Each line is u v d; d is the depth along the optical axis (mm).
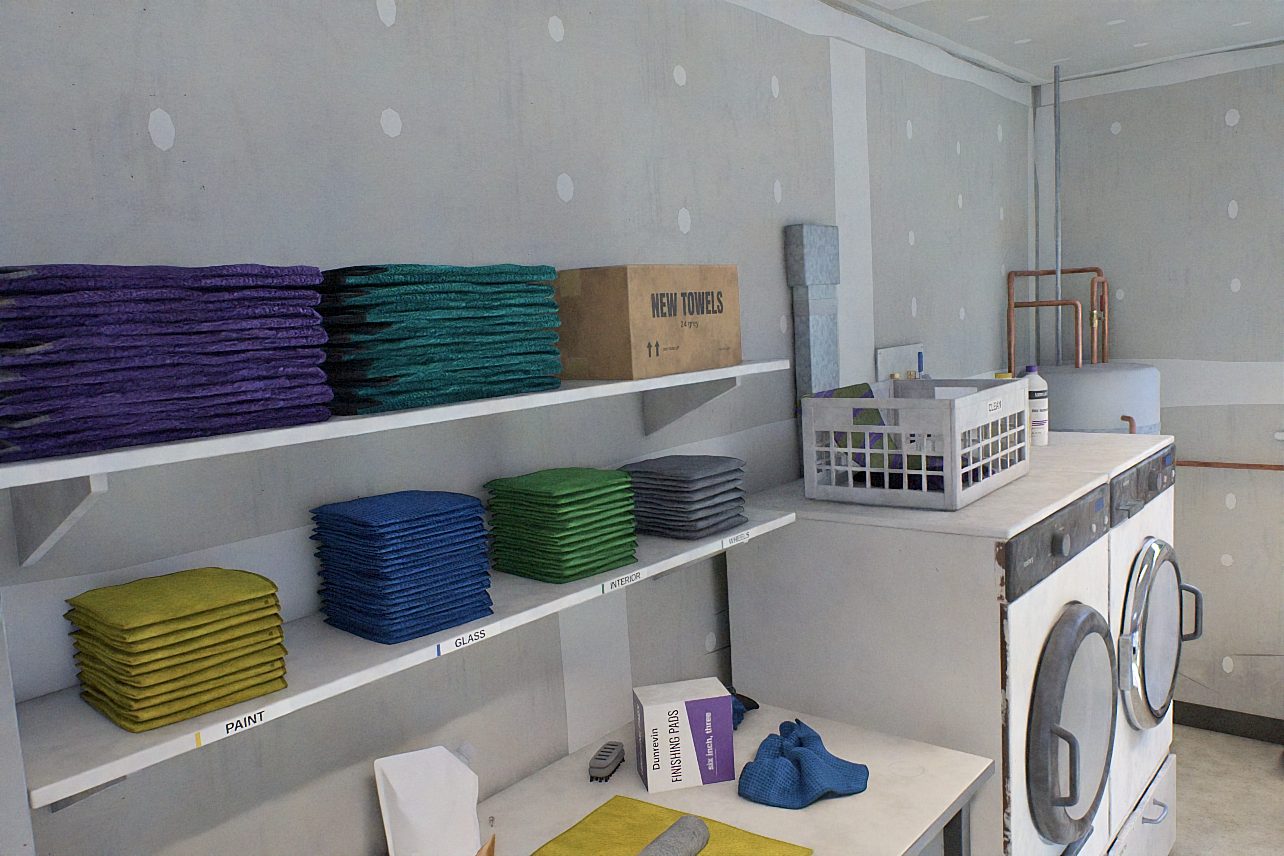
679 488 1943
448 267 1445
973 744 2036
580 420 2065
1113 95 3907
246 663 1224
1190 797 3466
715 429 2437
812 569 2228
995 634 1977
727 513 2023
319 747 1615
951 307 3516
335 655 1383
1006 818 2011
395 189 1695
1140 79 3840
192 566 1444
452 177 1788
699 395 2117
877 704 2166
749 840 1683
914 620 2085
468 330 1478
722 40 2409
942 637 2050
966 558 1996
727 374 1939
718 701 1886
